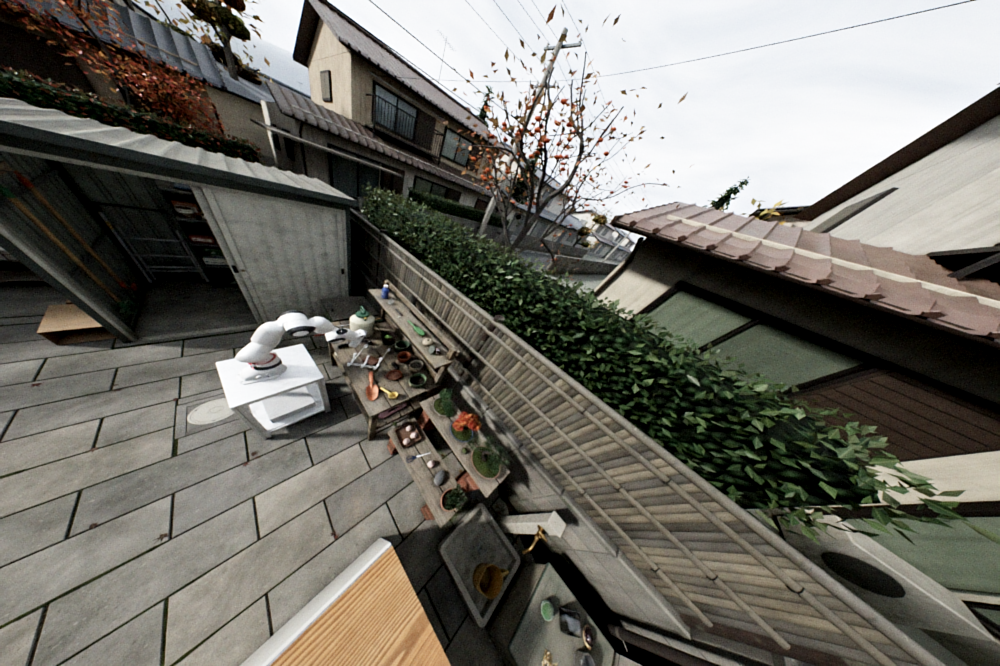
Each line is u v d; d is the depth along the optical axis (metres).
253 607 1.045
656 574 1.042
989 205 1.961
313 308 2.674
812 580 0.673
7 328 1.673
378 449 1.783
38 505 1.092
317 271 2.355
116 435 1.380
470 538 1.478
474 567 1.369
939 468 1.731
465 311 1.564
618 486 1.053
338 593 0.811
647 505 0.987
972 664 1.854
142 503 1.194
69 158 1.134
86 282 1.660
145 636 0.915
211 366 1.914
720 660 0.907
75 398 1.464
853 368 1.860
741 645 0.861
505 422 1.576
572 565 1.418
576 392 1.095
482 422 1.749
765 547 0.735
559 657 1.001
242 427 1.619
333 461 1.621
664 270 2.608
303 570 1.177
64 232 1.626
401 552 1.345
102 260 1.755
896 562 1.835
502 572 1.337
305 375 1.442
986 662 1.806
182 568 1.070
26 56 3.989
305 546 1.247
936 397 1.623
